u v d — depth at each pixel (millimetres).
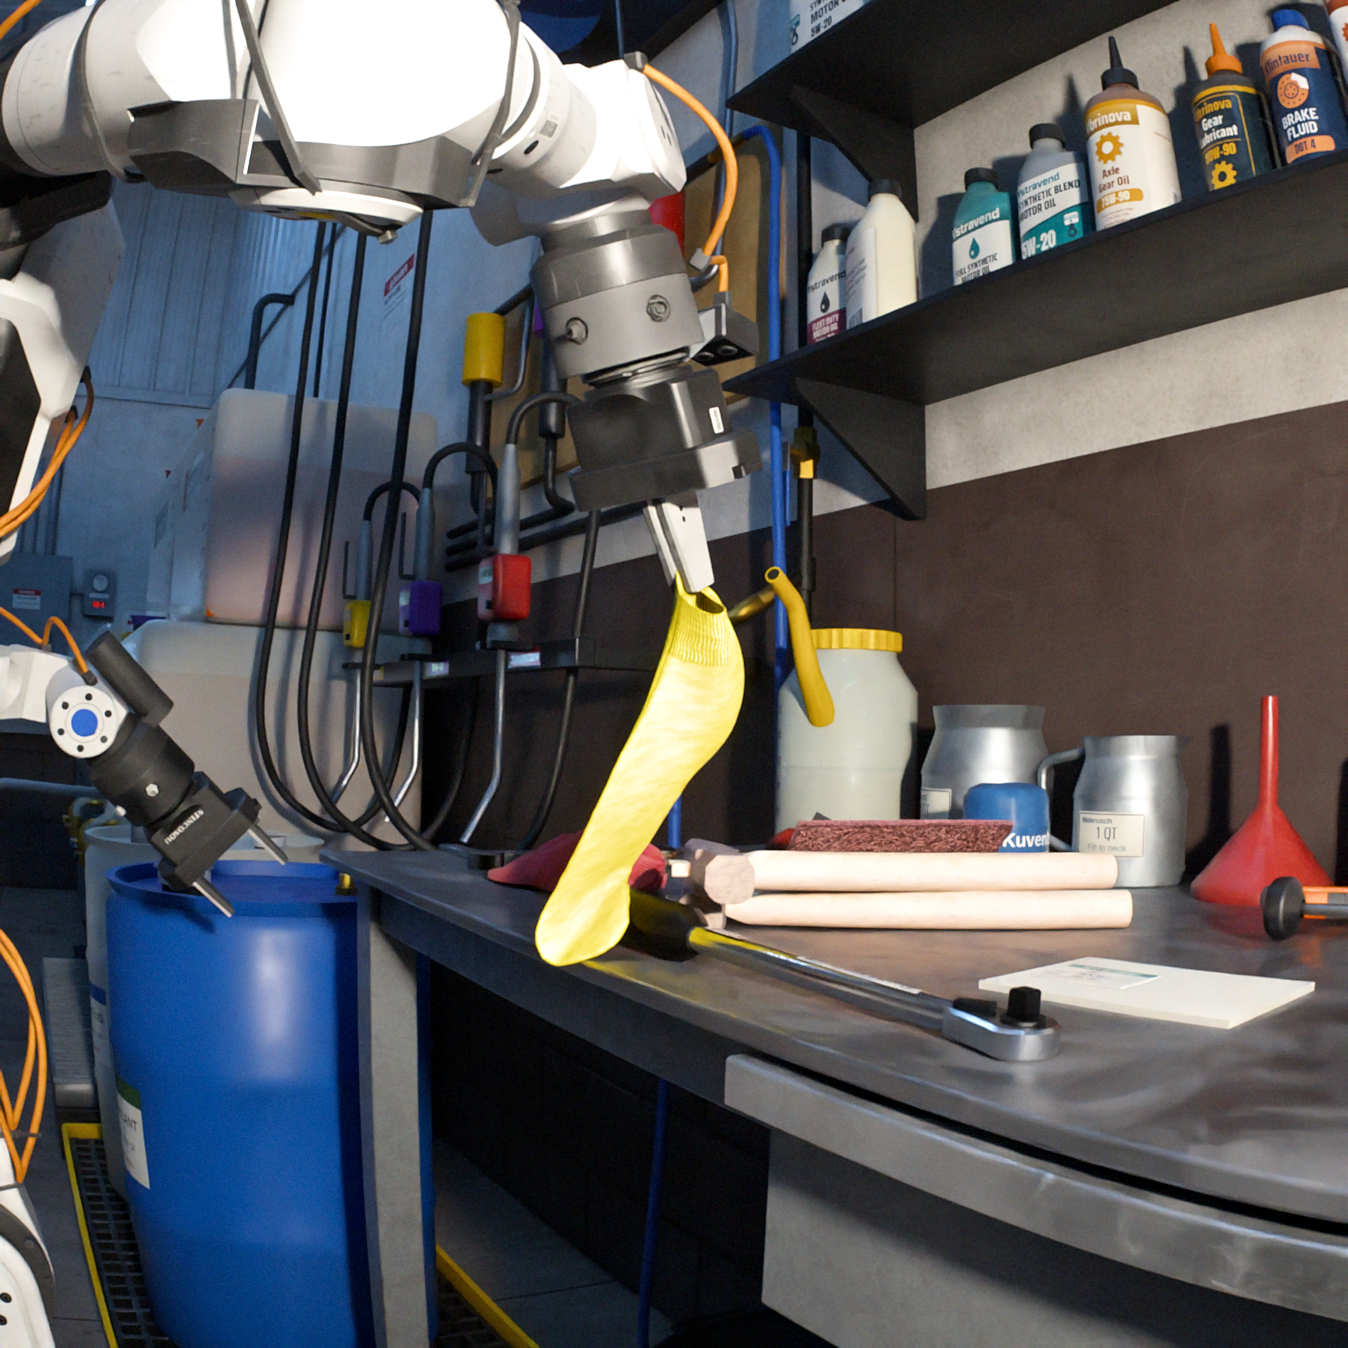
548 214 639
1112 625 1201
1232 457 1073
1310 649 987
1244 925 755
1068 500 1263
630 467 681
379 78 390
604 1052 2092
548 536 2345
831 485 1635
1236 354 1068
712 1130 1783
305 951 1402
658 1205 1450
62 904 5749
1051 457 1287
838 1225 491
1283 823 886
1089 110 1015
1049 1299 379
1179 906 868
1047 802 946
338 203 400
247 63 410
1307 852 872
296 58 382
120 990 1423
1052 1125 364
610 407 675
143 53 377
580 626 1739
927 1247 441
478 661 1914
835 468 1630
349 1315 1380
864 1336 465
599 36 2304
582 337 648
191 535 2813
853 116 1453
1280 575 1021
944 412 1444
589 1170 2124
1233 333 1070
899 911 781
